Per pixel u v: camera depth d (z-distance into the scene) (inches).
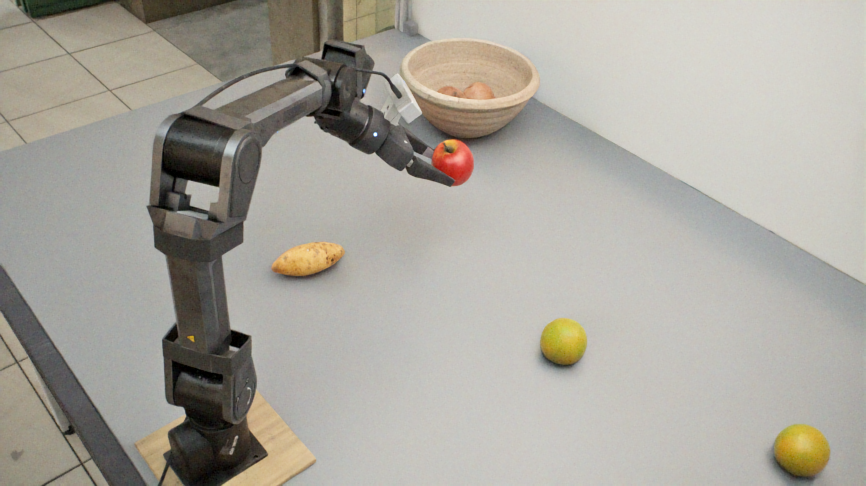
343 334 43.21
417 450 37.61
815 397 42.02
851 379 43.23
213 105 61.32
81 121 112.15
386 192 53.89
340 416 38.86
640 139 58.98
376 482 36.09
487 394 40.61
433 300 45.83
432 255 49.00
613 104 59.60
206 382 32.25
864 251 48.91
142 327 42.55
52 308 43.17
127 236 48.37
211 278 28.71
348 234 50.04
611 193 55.71
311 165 55.80
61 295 44.00
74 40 131.58
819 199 49.82
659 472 37.59
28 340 41.40
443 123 56.79
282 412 38.80
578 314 45.77
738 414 40.73
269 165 55.44
